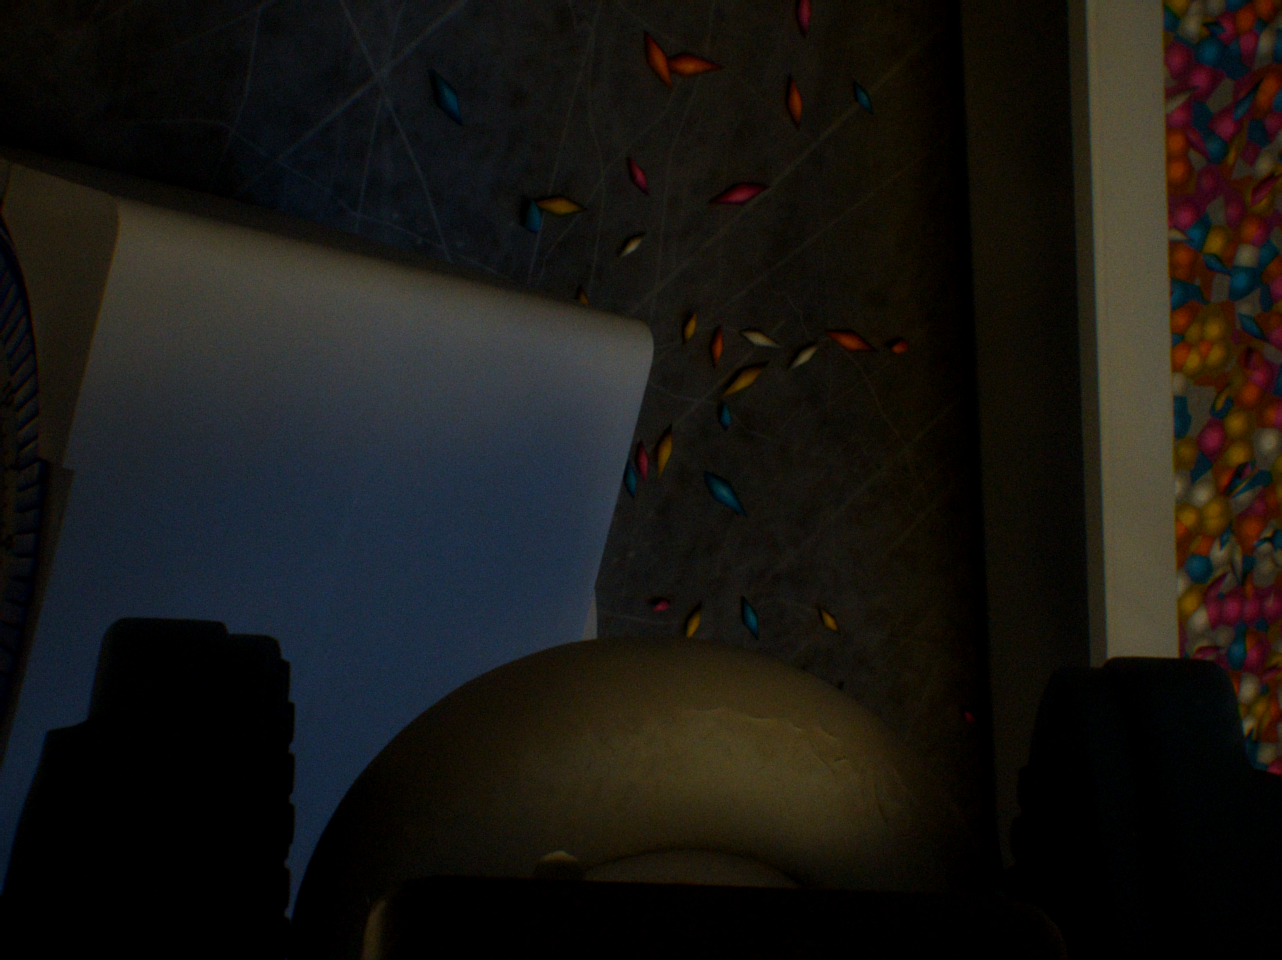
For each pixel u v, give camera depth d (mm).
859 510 450
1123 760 231
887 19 433
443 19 403
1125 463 414
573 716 241
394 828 243
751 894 172
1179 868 221
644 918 170
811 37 428
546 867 175
